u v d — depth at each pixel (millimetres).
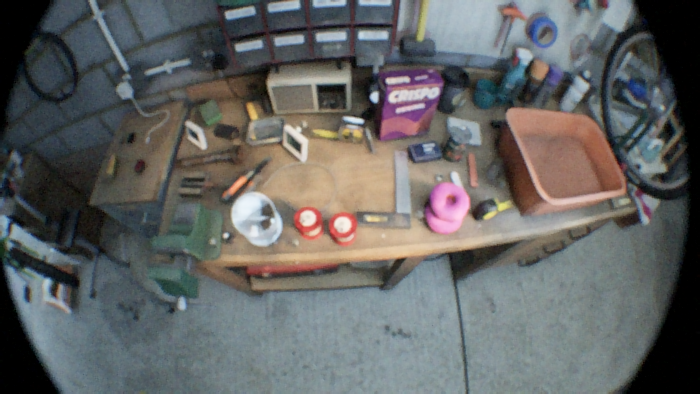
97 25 526
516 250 965
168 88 859
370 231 689
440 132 839
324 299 1449
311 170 777
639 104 766
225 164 794
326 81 756
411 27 712
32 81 510
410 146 780
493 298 1406
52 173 1112
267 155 805
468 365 1229
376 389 1201
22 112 639
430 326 1357
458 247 678
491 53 780
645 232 1486
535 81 797
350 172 771
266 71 873
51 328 1150
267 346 1318
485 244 690
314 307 1428
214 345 1304
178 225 613
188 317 1374
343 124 757
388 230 689
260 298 1449
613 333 1137
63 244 843
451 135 704
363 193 740
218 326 1361
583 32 614
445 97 813
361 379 1231
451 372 1220
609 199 700
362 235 685
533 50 742
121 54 658
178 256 592
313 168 780
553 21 615
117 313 1336
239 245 674
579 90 789
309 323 1385
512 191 724
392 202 726
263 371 1248
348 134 784
